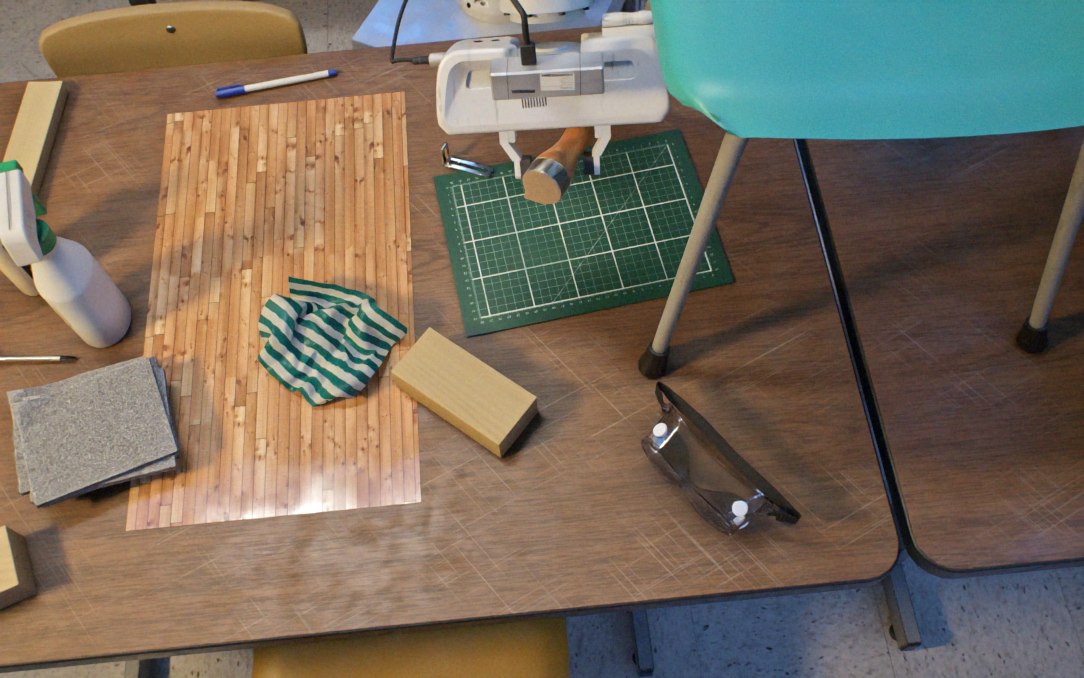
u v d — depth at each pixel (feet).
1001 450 3.350
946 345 3.536
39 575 3.282
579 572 3.218
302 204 3.920
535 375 3.544
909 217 3.786
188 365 3.614
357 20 7.662
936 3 2.534
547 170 2.866
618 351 3.575
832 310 3.617
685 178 3.899
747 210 3.829
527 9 2.680
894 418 3.417
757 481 3.216
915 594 5.525
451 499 3.346
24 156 4.007
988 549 3.200
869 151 3.934
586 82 2.635
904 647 5.272
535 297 3.681
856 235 3.759
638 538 3.261
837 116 2.357
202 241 3.859
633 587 3.189
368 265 3.779
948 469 3.327
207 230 3.881
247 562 3.275
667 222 3.809
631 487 3.341
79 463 3.307
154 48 4.350
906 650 5.325
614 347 3.583
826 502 3.292
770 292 3.661
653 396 3.490
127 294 3.764
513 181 3.924
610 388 3.510
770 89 2.367
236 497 3.377
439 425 3.471
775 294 3.657
